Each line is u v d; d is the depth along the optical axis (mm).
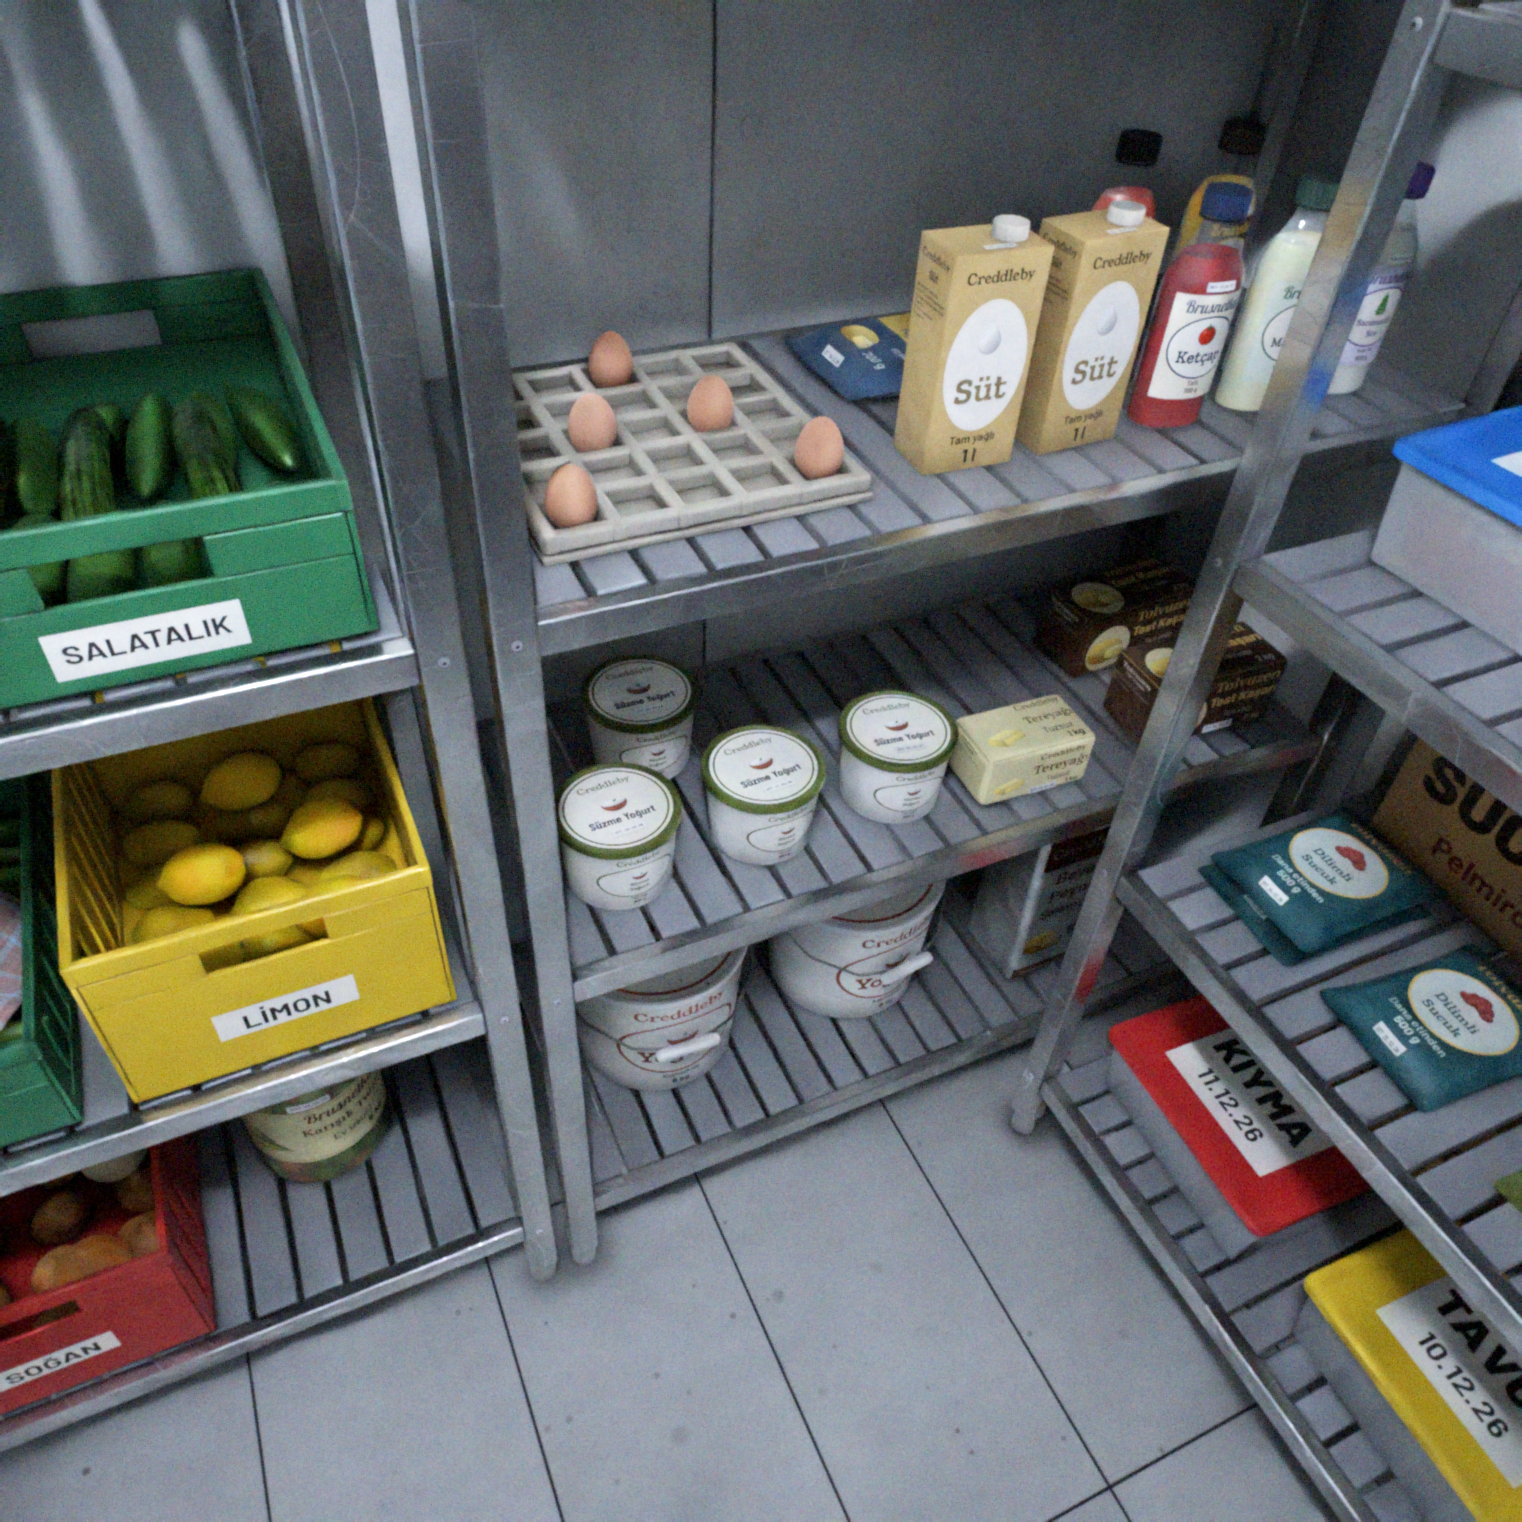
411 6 604
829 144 1223
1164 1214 1507
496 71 1052
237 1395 1451
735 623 1589
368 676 852
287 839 1180
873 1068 1645
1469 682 946
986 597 1726
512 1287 1560
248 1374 1469
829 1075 1637
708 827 1354
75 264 1011
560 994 1181
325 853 1186
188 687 813
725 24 1107
